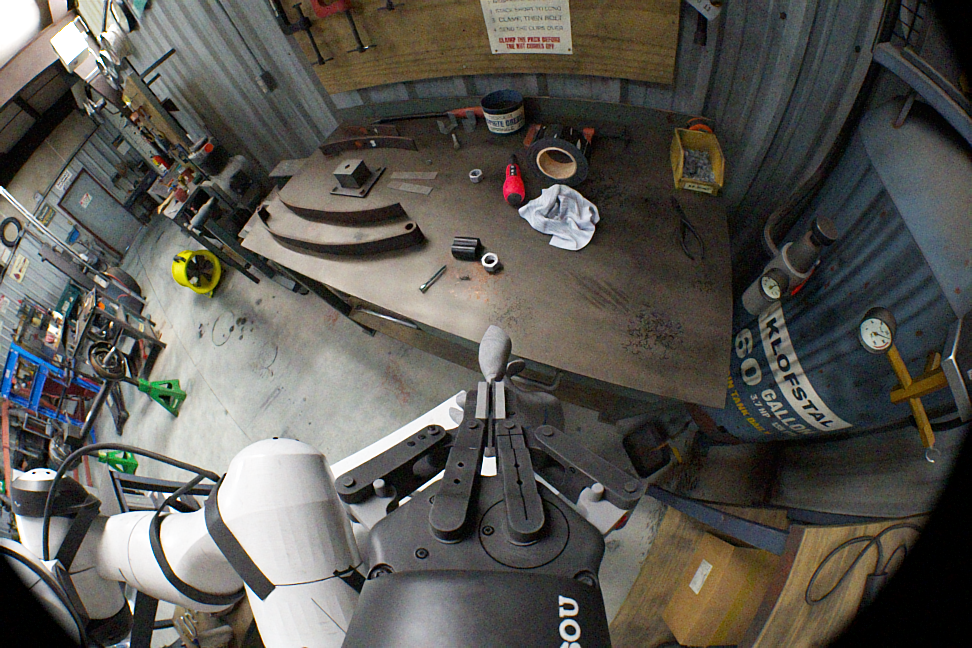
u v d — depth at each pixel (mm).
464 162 765
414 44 736
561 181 613
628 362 405
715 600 263
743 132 545
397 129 969
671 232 496
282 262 761
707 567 375
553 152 692
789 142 468
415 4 619
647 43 482
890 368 113
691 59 487
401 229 692
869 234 159
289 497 163
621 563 668
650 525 723
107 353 1185
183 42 997
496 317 510
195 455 1358
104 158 3486
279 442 205
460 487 92
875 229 147
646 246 499
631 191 573
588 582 52
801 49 276
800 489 420
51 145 2284
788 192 569
